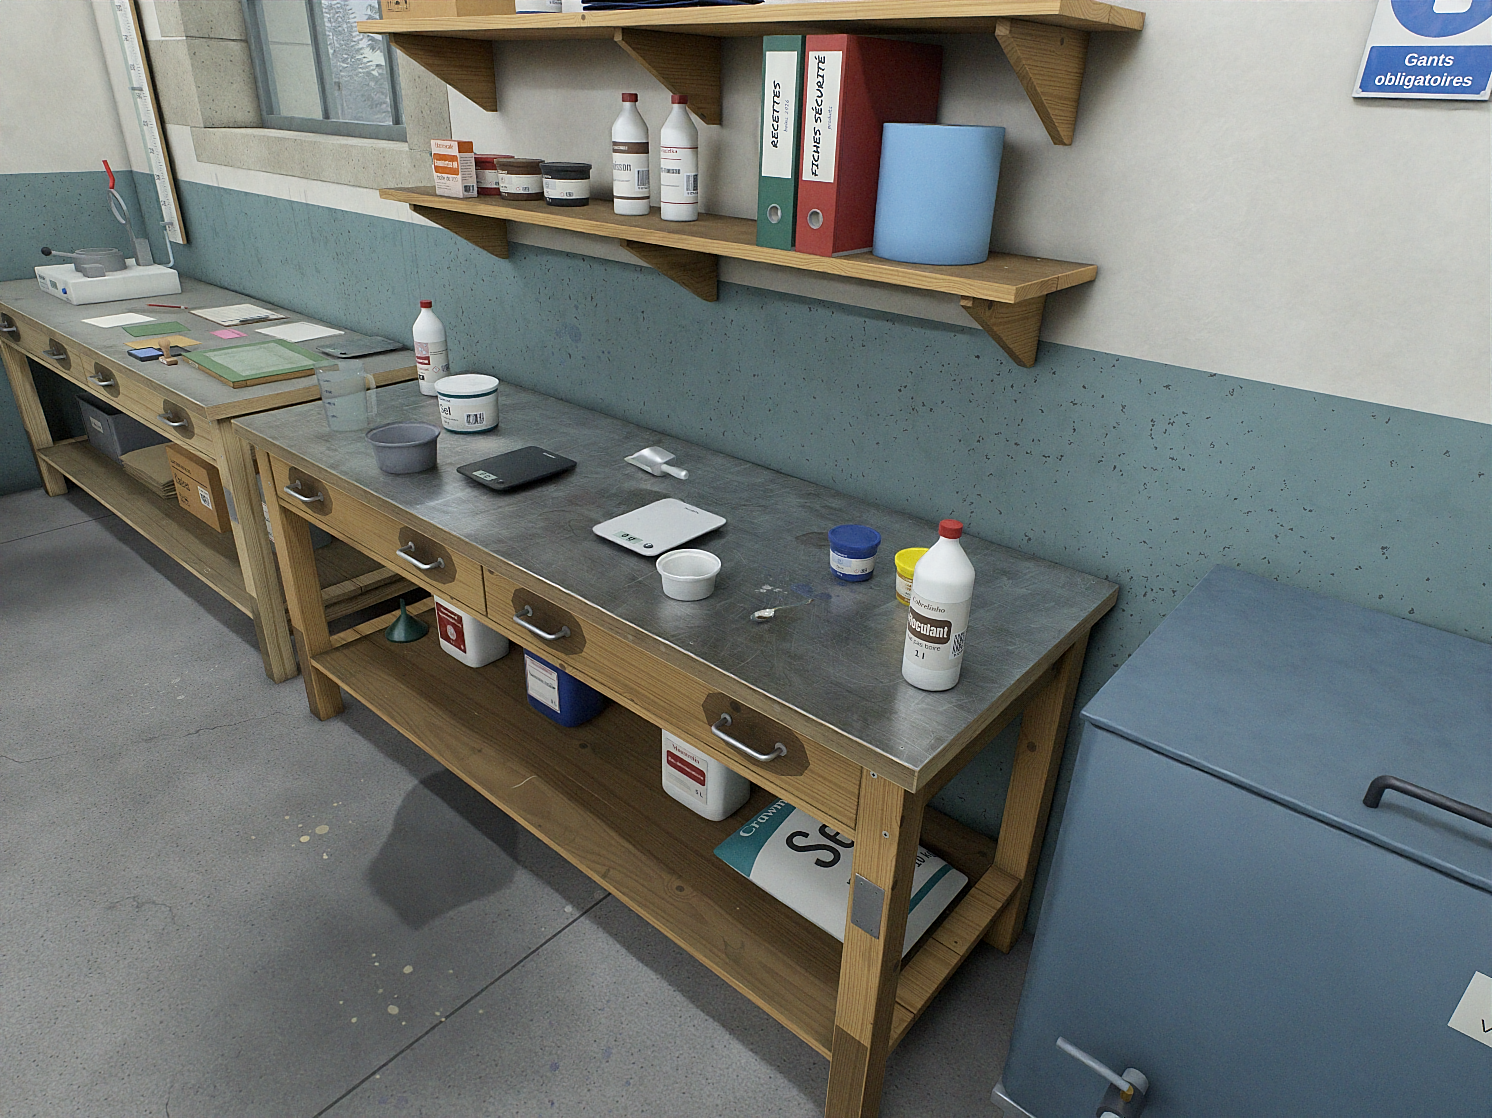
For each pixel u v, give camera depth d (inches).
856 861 54.11
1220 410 58.53
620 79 82.10
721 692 57.56
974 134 54.83
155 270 143.24
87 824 90.80
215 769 98.59
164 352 108.97
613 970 77.53
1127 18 52.26
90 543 145.18
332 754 101.36
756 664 55.42
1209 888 42.99
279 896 83.50
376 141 119.85
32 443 156.56
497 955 78.53
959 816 83.48
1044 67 53.12
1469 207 47.73
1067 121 57.41
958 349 69.00
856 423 77.19
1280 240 53.57
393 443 84.25
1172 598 64.38
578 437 90.73
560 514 74.14
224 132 133.32
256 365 107.02
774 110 58.93
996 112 61.75
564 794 84.07
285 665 112.95
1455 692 46.85
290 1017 72.74
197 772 98.07
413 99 102.25
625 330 91.89
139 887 83.94
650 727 93.33
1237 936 42.83
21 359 151.58
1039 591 64.83
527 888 85.20
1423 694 46.60
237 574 119.55
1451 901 36.34
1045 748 70.86
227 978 75.73
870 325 73.31
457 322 110.47
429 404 98.69
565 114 87.89
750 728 56.82
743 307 81.15
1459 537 52.46
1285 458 56.98
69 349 125.63
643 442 90.00
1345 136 50.11
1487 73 45.34
